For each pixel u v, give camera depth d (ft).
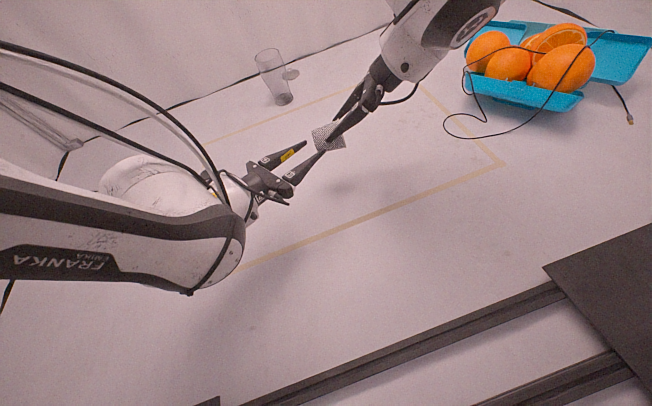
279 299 1.685
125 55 2.781
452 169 1.957
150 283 0.724
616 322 1.187
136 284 1.973
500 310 1.335
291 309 1.635
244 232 0.923
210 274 0.802
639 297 1.219
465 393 1.250
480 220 1.699
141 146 0.862
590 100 2.044
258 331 1.603
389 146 2.211
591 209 1.594
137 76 2.960
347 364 1.328
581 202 1.630
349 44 3.282
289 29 3.079
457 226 1.708
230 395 1.446
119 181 0.852
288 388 1.324
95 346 1.767
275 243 1.920
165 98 3.248
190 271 0.761
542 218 1.625
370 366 1.318
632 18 2.266
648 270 1.269
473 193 1.814
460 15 0.770
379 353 1.326
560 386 1.127
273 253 1.877
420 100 2.446
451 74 2.559
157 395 1.522
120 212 0.572
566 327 1.308
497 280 1.487
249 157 2.500
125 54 2.775
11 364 1.822
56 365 1.750
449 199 1.826
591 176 1.708
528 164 1.850
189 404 1.463
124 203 0.609
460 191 1.843
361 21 3.210
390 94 2.583
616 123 1.885
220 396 1.454
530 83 1.970
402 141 2.212
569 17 2.670
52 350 1.816
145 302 1.873
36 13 2.336
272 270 1.807
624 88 2.040
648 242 1.333
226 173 1.267
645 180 1.623
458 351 1.345
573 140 1.881
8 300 2.143
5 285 2.226
